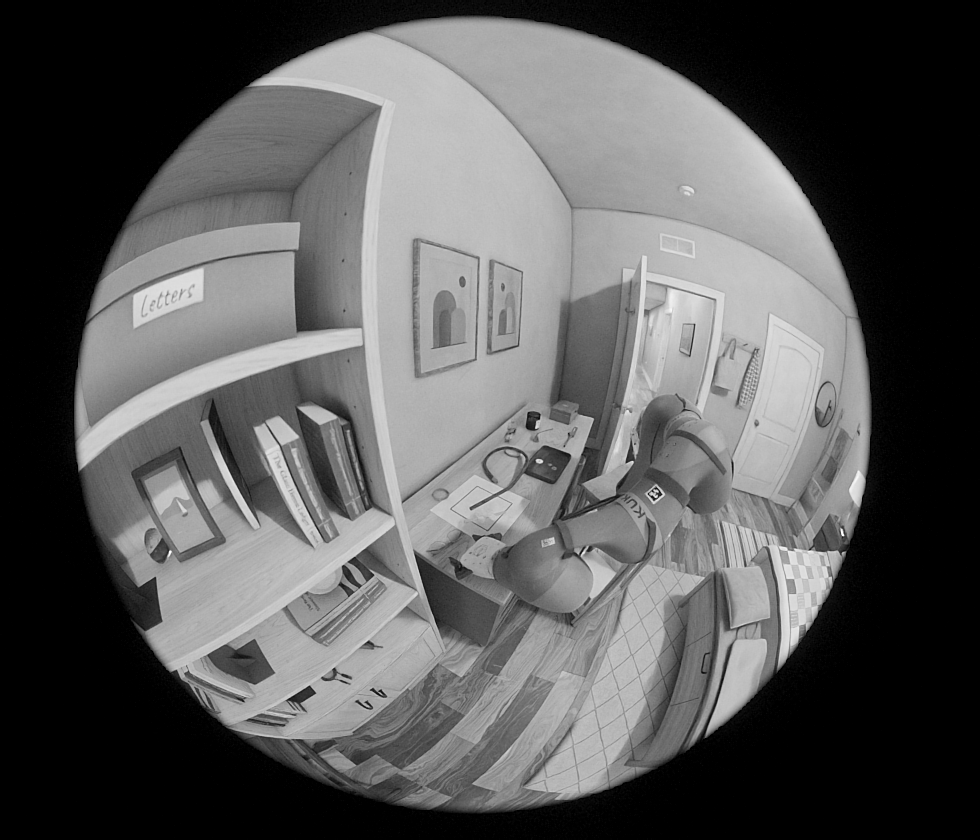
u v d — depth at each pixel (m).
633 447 2.115
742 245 0.929
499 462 1.118
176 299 0.081
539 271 1.497
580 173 1.185
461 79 0.320
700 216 1.021
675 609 0.866
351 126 0.133
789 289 0.655
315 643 0.295
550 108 0.506
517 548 0.392
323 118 0.093
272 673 0.169
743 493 1.639
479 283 0.929
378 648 0.489
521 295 1.293
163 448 0.180
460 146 0.572
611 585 0.762
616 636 0.847
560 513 1.198
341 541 0.303
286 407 0.426
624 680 0.558
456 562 0.556
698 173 0.509
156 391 0.071
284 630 0.292
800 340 0.741
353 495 0.337
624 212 1.629
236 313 0.146
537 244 1.372
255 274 0.148
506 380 1.442
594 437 2.773
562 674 0.707
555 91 0.348
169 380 0.088
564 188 1.513
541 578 0.331
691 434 0.328
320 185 0.210
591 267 2.111
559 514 1.204
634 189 1.149
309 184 0.224
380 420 0.296
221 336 0.140
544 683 0.674
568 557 0.343
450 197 0.661
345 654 0.295
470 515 0.817
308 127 0.099
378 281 0.577
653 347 5.918
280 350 0.172
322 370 0.338
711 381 1.739
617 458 2.592
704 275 1.411
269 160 0.127
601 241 1.925
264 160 0.119
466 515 0.817
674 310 3.551
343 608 0.352
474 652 0.883
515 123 0.707
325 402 0.369
